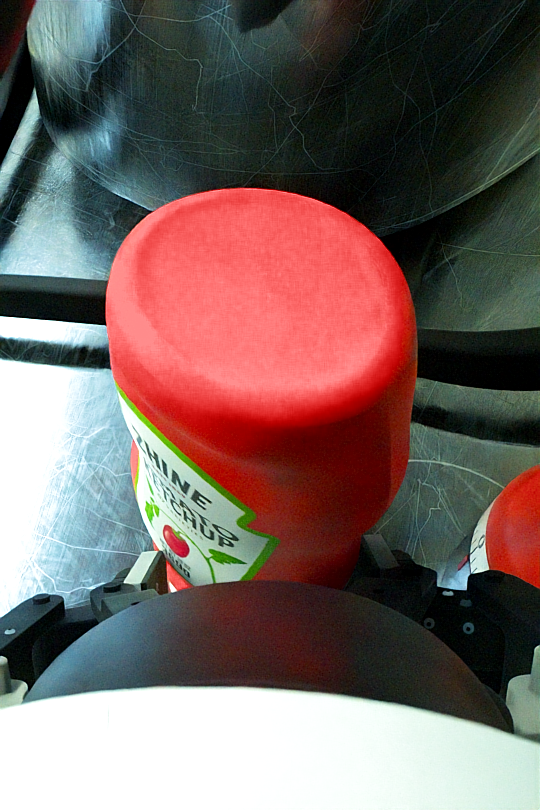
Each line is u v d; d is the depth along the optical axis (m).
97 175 0.302
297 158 0.234
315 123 0.224
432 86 0.219
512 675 0.116
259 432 0.110
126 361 0.122
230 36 0.212
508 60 0.220
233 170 0.247
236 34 0.212
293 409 0.105
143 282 0.118
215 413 0.111
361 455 0.111
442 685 0.058
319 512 0.126
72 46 0.251
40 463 0.289
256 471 0.122
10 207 0.377
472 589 0.131
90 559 0.273
